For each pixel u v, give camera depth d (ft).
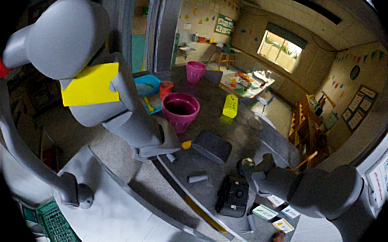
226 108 2.031
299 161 1.661
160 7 1.724
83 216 0.556
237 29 12.168
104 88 0.262
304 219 1.045
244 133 1.897
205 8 7.775
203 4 7.326
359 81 1.742
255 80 8.298
